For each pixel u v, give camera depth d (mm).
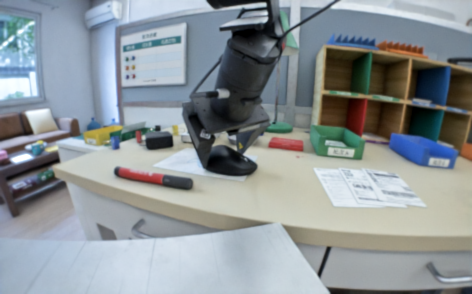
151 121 975
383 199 229
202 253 133
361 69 564
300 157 406
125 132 650
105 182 254
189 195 240
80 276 95
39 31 1913
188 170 316
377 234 168
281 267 122
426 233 157
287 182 287
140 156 374
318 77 622
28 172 1707
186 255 130
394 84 567
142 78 902
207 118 234
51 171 1436
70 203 1294
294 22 676
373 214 201
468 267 170
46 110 2068
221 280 111
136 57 878
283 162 373
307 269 120
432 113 515
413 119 629
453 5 1420
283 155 416
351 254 210
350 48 509
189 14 765
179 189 254
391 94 589
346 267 217
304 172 326
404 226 173
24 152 1254
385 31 598
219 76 211
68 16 2266
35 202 1205
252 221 199
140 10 2434
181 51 814
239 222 204
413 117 629
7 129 1569
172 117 935
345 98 702
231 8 719
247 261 128
